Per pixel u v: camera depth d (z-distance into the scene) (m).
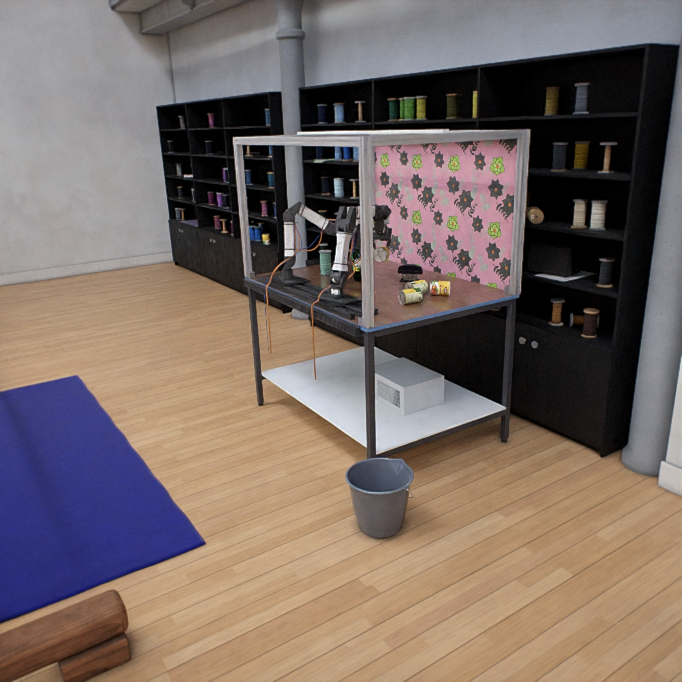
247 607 2.487
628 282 3.199
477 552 2.760
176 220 8.520
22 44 7.419
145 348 5.488
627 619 2.367
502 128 3.853
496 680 2.127
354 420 3.508
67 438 3.903
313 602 2.502
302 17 5.648
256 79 6.574
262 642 2.316
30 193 7.857
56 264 8.231
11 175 7.693
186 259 8.359
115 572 2.696
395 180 4.123
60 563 2.769
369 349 2.964
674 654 2.207
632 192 3.026
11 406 4.390
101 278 8.173
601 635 2.298
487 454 3.566
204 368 4.985
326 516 3.049
